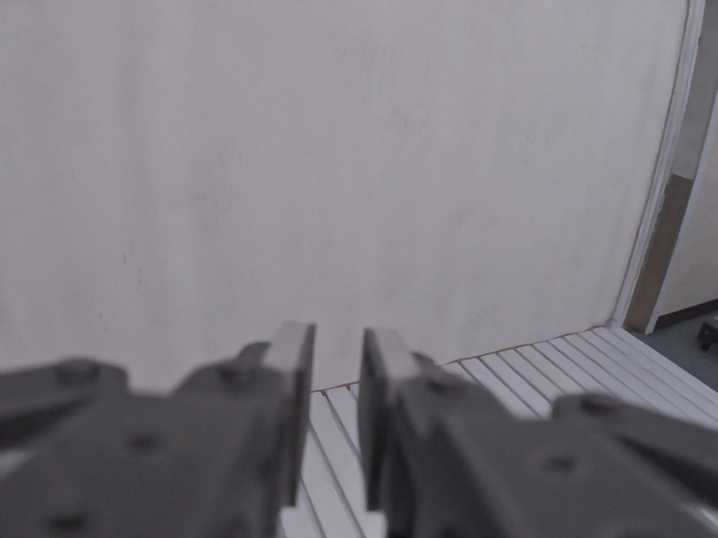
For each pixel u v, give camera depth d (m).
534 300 0.853
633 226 0.880
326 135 0.576
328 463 0.616
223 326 0.635
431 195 0.672
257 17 0.489
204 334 0.633
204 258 0.588
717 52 1.841
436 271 0.738
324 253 0.645
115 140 0.489
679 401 0.740
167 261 0.564
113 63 0.455
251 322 0.648
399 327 0.753
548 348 0.885
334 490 0.566
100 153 0.487
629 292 0.927
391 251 0.689
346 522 0.523
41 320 0.536
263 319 0.654
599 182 0.791
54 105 0.447
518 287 0.823
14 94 0.428
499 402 0.054
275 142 0.558
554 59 0.652
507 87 0.644
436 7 0.556
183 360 0.630
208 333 0.634
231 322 0.635
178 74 0.486
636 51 0.704
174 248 0.563
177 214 0.549
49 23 0.412
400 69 0.578
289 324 0.095
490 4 0.578
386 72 0.572
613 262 0.906
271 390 0.053
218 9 0.470
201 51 0.485
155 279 0.569
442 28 0.571
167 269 0.568
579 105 0.705
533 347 0.895
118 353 0.590
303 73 0.534
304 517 0.526
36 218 0.488
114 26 0.440
